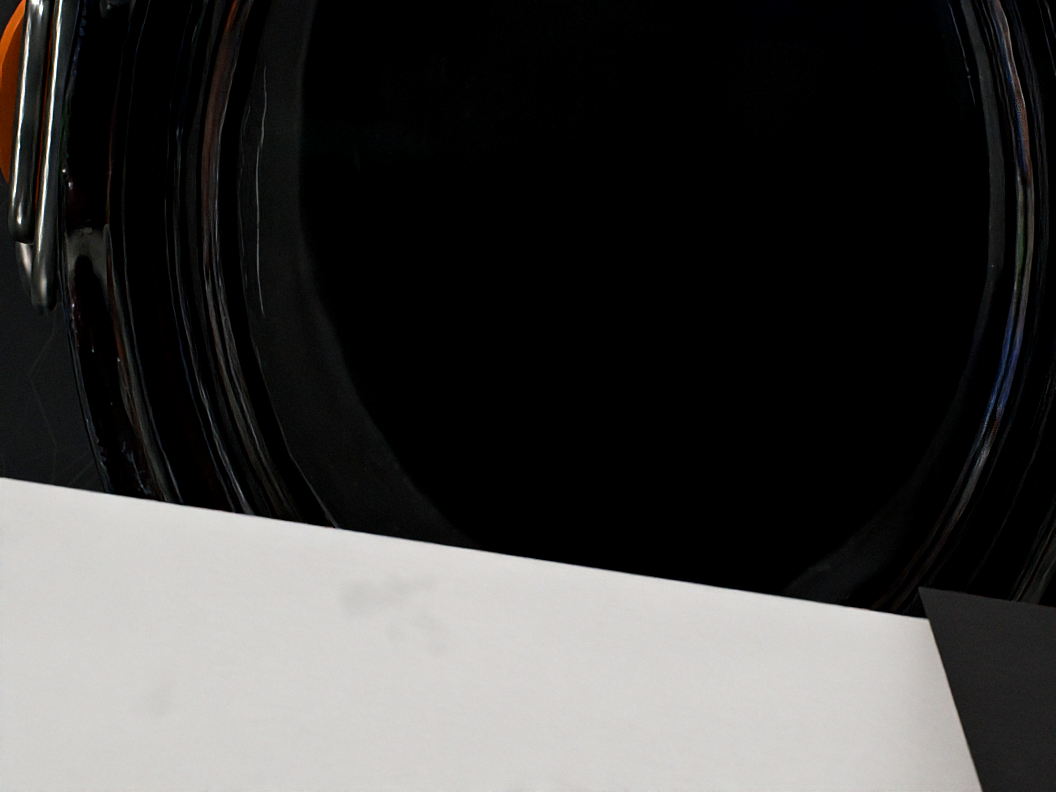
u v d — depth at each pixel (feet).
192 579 0.357
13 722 0.318
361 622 0.353
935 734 0.349
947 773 0.340
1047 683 0.353
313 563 0.366
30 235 0.873
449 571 0.370
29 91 0.860
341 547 0.371
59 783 0.307
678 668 0.354
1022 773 0.324
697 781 0.329
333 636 0.348
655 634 0.362
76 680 0.329
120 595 0.350
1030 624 0.373
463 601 0.362
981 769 0.323
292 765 0.318
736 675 0.355
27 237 0.873
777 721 0.345
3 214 1.197
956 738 0.349
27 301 1.201
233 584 0.357
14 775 0.308
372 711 0.332
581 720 0.338
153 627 0.343
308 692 0.334
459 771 0.323
